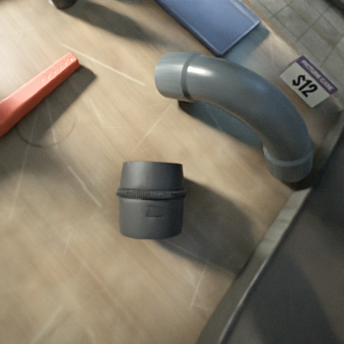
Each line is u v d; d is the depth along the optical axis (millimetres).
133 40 293
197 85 215
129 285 193
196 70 215
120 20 299
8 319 166
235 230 240
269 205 262
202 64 215
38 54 249
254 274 203
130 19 305
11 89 226
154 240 214
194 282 208
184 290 203
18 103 205
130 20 304
